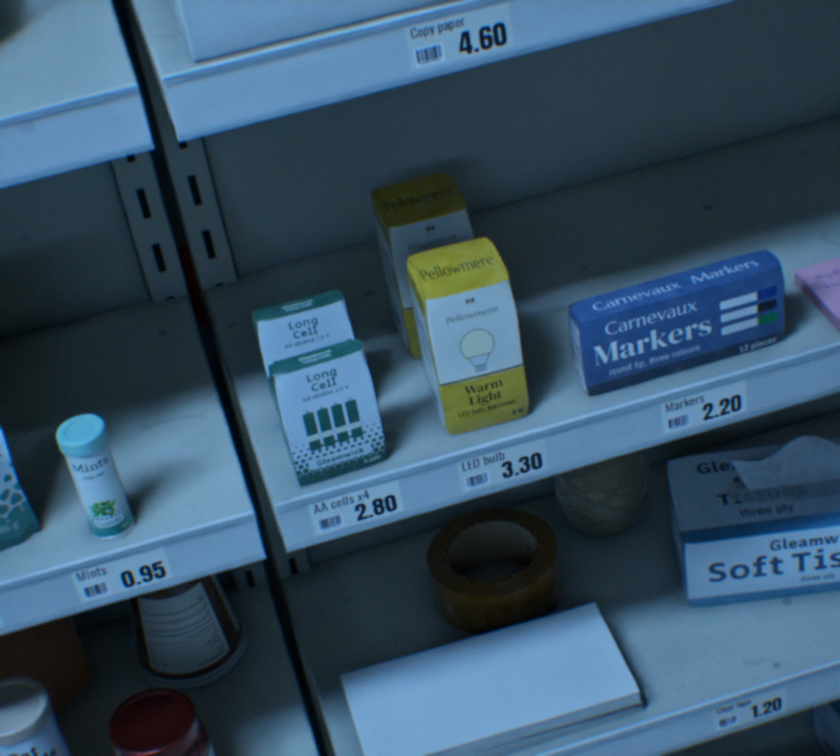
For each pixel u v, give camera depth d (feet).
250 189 4.490
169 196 4.637
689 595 4.823
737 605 4.840
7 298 4.475
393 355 4.220
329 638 4.963
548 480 5.308
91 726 4.816
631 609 4.887
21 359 4.435
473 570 5.106
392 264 4.042
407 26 3.261
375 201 4.078
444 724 4.523
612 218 4.577
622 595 4.936
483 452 3.877
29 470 4.055
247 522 3.808
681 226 4.499
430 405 4.039
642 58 4.586
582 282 4.357
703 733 4.609
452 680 4.645
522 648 4.704
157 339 4.421
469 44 3.314
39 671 4.758
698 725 4.586
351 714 4.693
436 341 3.774
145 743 4.259
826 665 4.599
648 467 5.114
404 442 3.942
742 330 3.986
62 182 4.339
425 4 3.302
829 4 4.647
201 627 4.813
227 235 4.547
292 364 3.706
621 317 3.872
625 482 5.014
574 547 5.124
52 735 4.165
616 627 4.839
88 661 5.025
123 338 4.446
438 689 4.626
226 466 3.963
